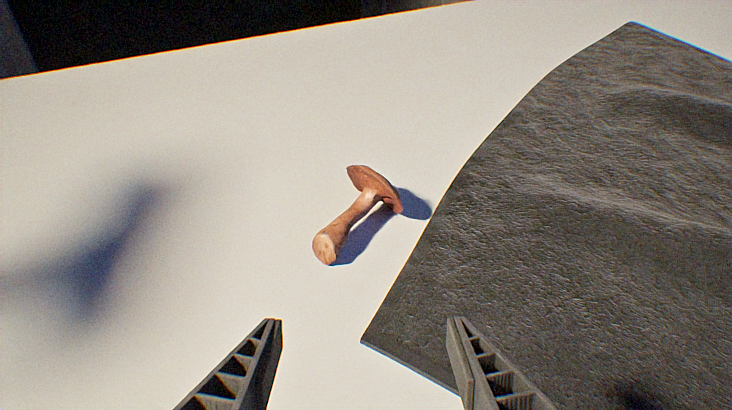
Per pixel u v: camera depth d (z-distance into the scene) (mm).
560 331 266
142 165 338
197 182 330
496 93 401
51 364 250
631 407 242
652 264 292
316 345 261
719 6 504
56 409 236
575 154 353
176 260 291
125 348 256
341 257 296
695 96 378
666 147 361
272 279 285
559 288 283
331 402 243
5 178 326
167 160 342
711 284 285
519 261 294
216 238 302
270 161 344
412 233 309
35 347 255
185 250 296
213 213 314
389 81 406
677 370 255
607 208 307
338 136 363
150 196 321
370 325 264
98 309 270
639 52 438
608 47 441
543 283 285
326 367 254
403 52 433
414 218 317
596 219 304
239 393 121
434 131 370
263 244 300
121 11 2227
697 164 351
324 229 286
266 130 364
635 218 300
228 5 2291
